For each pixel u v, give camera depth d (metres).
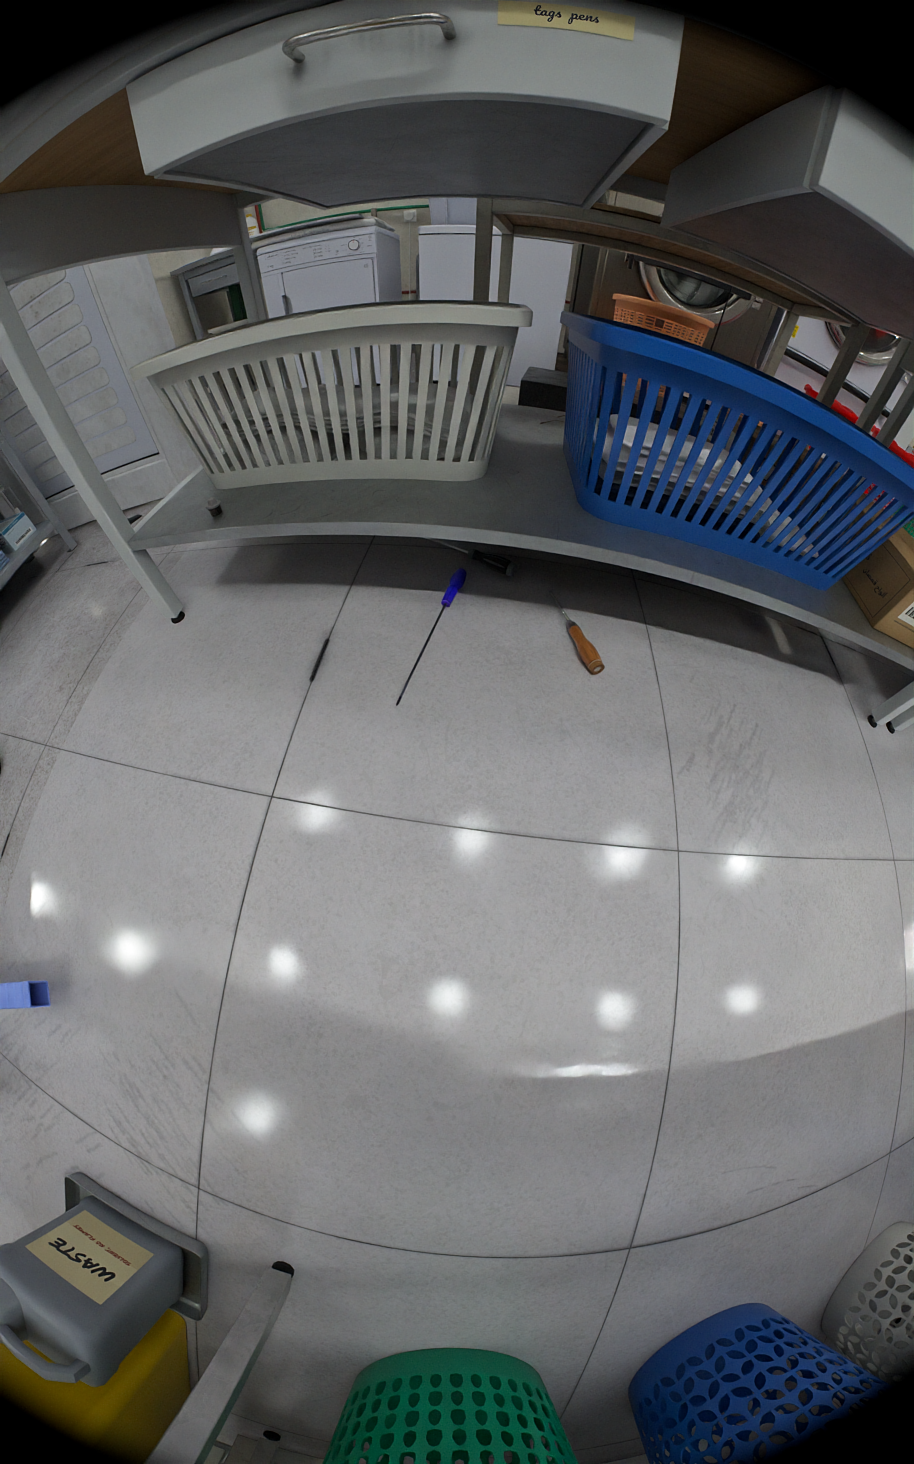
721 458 0.427
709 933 0.424
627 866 0.471
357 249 0.819
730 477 0.404
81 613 0.724
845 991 0.355
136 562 0.519
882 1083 0.261
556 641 0.641
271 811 0.505
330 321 0.271
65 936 0.401
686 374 0.242
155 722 0.570
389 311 0.262
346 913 0.447
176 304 0.975
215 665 0.622
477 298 0.565
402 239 1.258
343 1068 0.361
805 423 0.230
